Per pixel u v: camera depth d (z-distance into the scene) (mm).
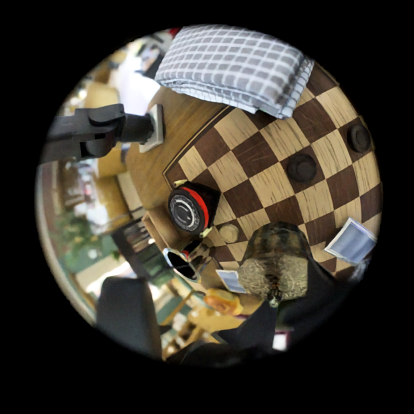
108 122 87
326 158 69
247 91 56
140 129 148
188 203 126
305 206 96
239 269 99
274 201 117
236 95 68
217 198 137
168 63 56
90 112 61
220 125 122
